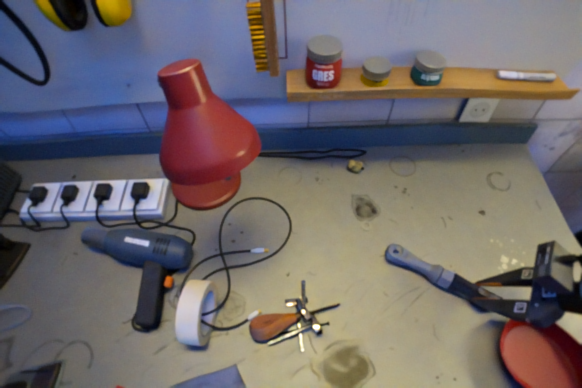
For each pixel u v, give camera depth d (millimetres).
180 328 548
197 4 552
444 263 708
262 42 552
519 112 820
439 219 768
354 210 785
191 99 380
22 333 629
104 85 678
